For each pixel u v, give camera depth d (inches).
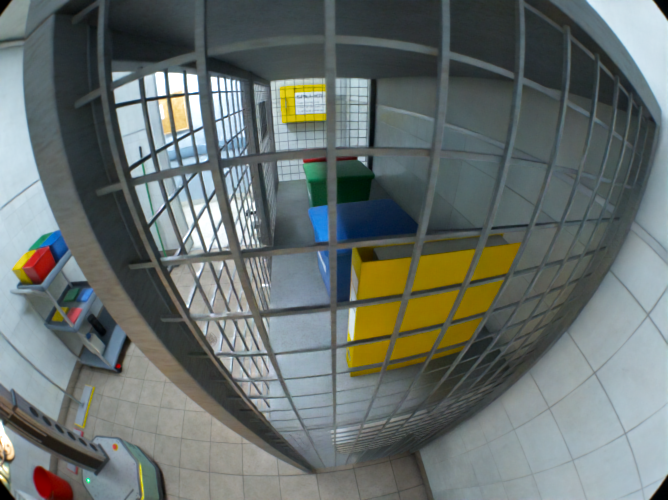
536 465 10.99
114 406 41.01
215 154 3.61
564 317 11.39
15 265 25.23
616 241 7.59
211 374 8.44
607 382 7.35
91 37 2.06
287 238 36.52
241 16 5.30
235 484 33.02
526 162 4.62
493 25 4.48
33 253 29.38
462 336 18.68
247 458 38.68
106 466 21.30
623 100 4.16
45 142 2.09
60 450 13.02
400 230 22.94
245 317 6.12
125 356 55.19
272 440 15.26
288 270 30.70
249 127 24.49
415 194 37.34
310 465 31.23
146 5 2.54
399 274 12.78
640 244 6.20
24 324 27.16
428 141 30.68
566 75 3.11
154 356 5.89
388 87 40.13
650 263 5.44
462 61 3.24
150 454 33.73
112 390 44.76
